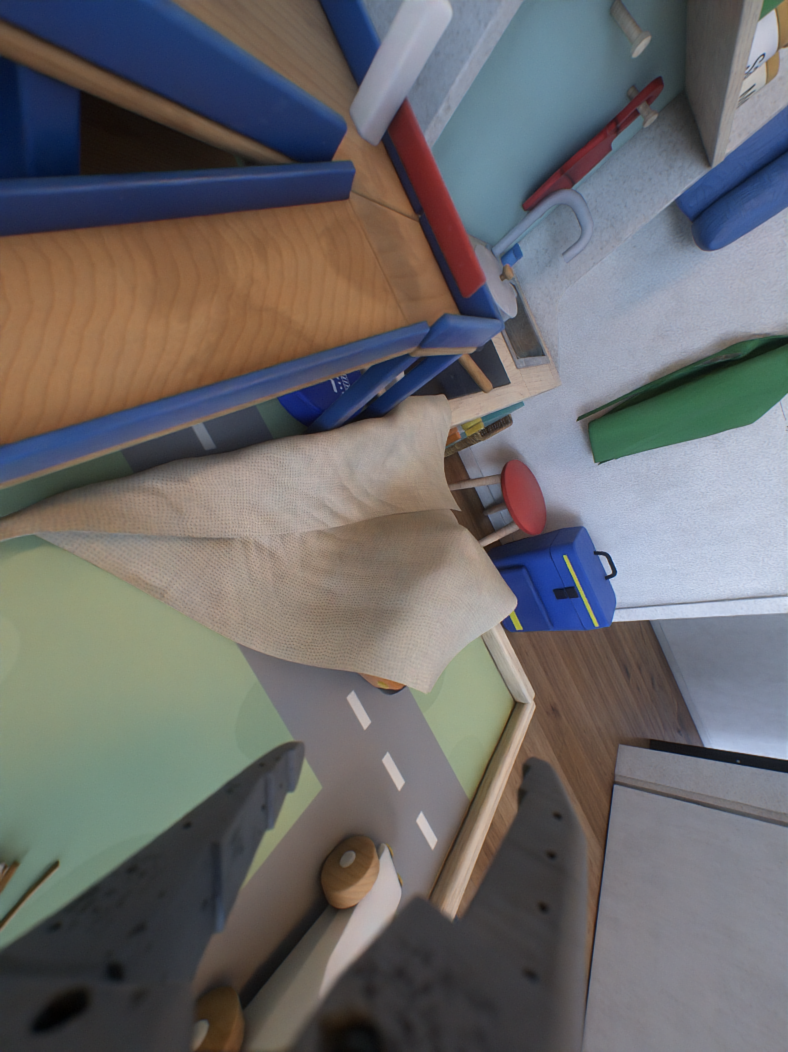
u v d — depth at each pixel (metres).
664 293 0.892
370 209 0.176
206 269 0.137
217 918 0.064
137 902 0.052
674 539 1.094
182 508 0.179
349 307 0.160
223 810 0.071
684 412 0.883
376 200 0.184
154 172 0.120
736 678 2.553
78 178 0.111
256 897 0.171
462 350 0.212
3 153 0.117
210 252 0.138
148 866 0.059
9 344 0.112
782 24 0.385
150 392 0.126
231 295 0.140
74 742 0.143
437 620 0.200
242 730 0.185
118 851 0.144
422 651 0.193
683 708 2.752
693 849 1.263
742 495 0.957
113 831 0.144
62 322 0.118
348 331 0.159
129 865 0.059
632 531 1.156
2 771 0.129
